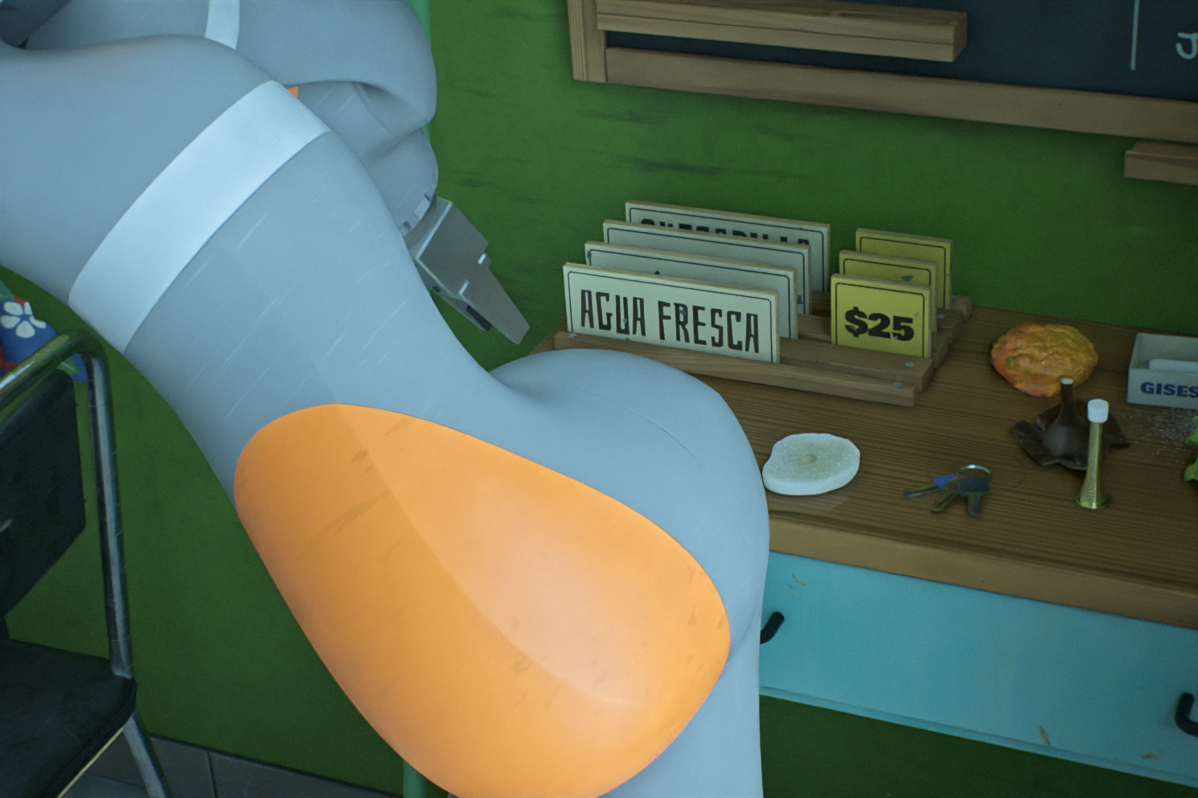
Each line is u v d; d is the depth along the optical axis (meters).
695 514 0.902
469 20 1.908
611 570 0.867
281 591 0.909
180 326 0.898
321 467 0.871
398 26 1.257
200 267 0.889
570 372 0.938
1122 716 1.514
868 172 1.817
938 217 1.810
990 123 1.752
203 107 0.900
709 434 0.937
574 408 0.909
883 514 1.547
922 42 1.674
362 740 2.402
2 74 0.909
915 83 1.725
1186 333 1.762
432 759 0.878
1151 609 1.454
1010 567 1.485
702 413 0.944
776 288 1.747
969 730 1.585
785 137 1.834
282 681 2.411
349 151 0.945
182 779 2.550
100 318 0.921
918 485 1.579
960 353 1.753
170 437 2.303
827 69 1.752
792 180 1.850
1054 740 1.548
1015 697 1.544
